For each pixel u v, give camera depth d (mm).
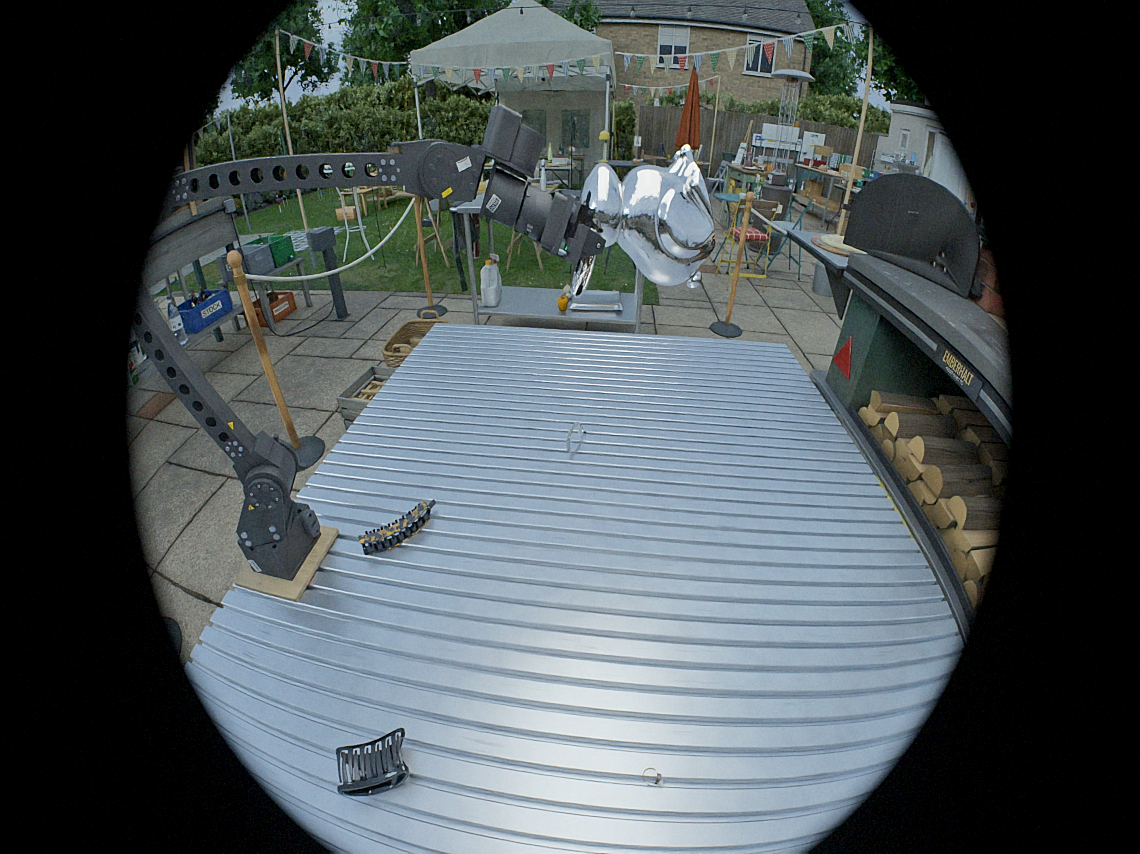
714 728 475
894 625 563
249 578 608
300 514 637
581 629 587
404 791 415
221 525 1644
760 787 427
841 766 421
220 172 377
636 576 654
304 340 3143
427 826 389
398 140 11420
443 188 467
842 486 811
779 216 5092
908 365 1354
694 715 489
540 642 568
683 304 3770
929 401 1293
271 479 550
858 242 1388
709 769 439
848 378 1470
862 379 1409
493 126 461
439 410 1017
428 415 1000
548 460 878
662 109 10147
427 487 813
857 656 533
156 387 2581
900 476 1153
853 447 912
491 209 508
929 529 990
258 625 557
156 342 420
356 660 533
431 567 664
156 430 2169
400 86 16145
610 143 10881
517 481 825
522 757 453
